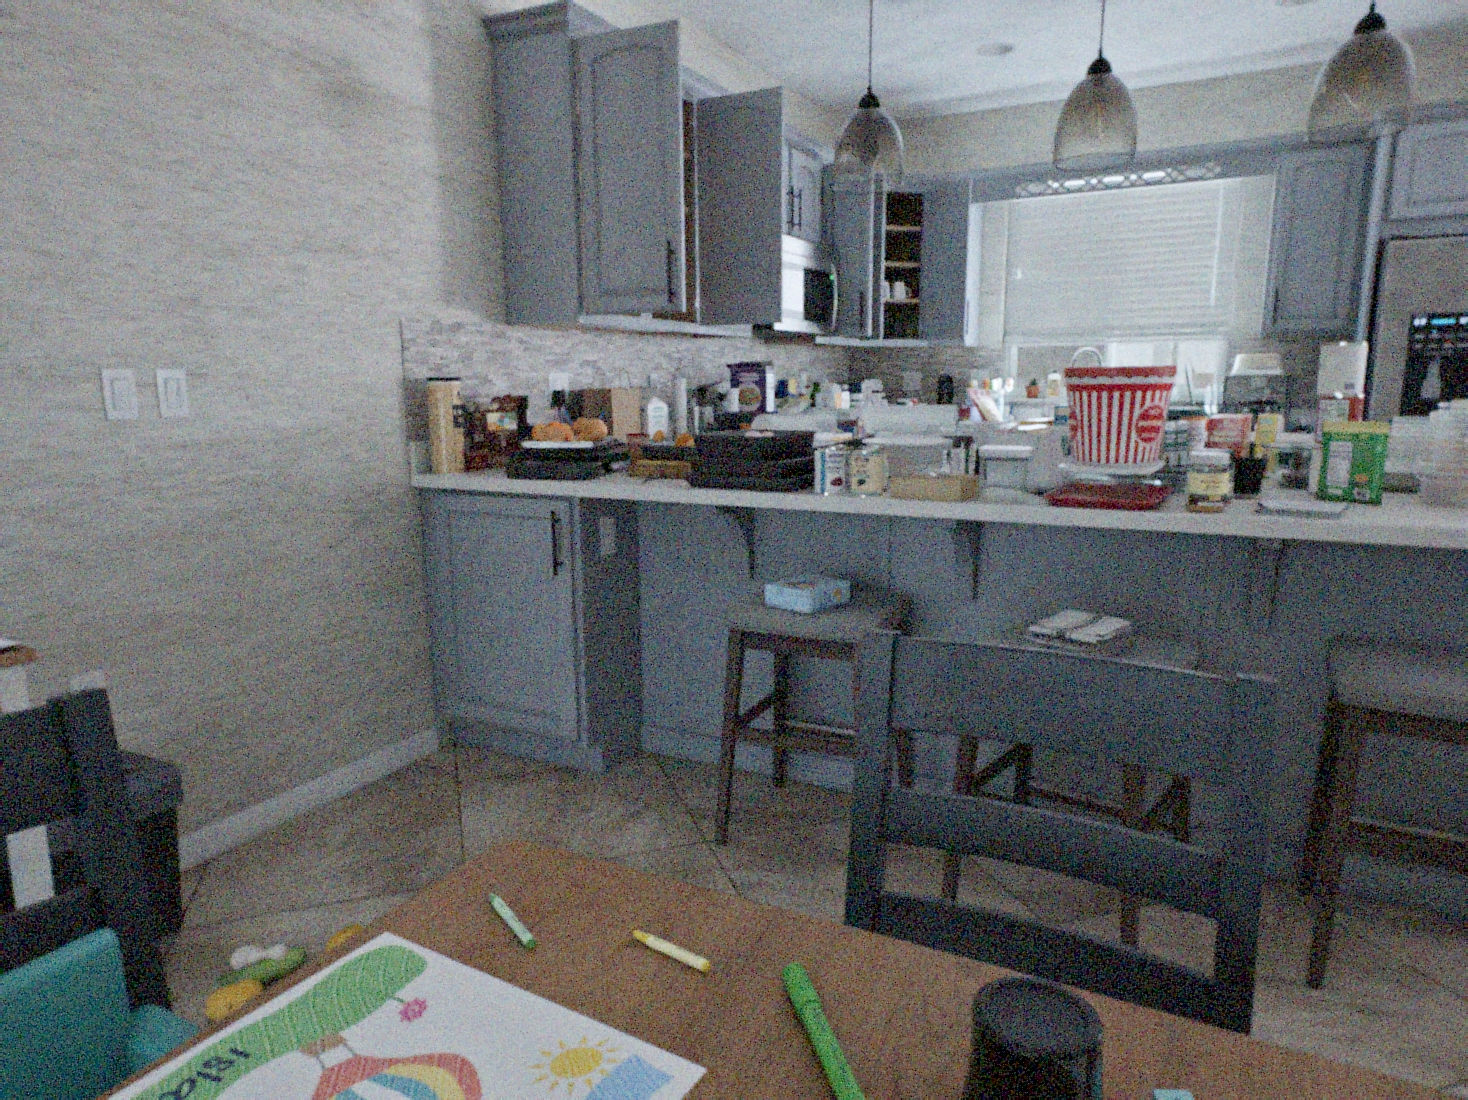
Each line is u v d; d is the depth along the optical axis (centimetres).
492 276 322.7
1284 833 230.6
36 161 201.2
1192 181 495.2
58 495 209.0
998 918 97.9
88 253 211.0
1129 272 545.0
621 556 294.8
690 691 302.1
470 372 315.7
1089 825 94.0
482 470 306.3
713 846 248.9
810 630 232.1
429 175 295.1
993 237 572.9
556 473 275.9
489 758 308.0
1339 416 220.4
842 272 485.0
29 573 205.1
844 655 232.4
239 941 209.5
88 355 212.3
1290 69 495.2
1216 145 485.4
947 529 256.1
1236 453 251.2
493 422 312.0
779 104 356.1
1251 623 223.8
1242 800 85.4
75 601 213.5
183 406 231.2
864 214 472.8
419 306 295.1
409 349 291.9
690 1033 64.8
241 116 240.0
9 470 200.5
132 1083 61.2
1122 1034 64.7
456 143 304.2
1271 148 477.5
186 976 197.7
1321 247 473.6
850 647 231.4
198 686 240.3
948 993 68.8
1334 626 219.1
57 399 207.5
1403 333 421.6
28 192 200.3
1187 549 230.3
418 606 303.6
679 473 277.2
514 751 309.9
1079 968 94.2
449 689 305.5
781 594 240.5
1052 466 243.5
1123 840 92.1
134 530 223.6
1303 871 224.3
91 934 77.9
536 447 293.6
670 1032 64.9
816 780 285.1
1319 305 477.6
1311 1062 62.2
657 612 303.1
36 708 82.0
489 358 323.3
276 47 247.2
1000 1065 51.9
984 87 521.5
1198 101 515.3
